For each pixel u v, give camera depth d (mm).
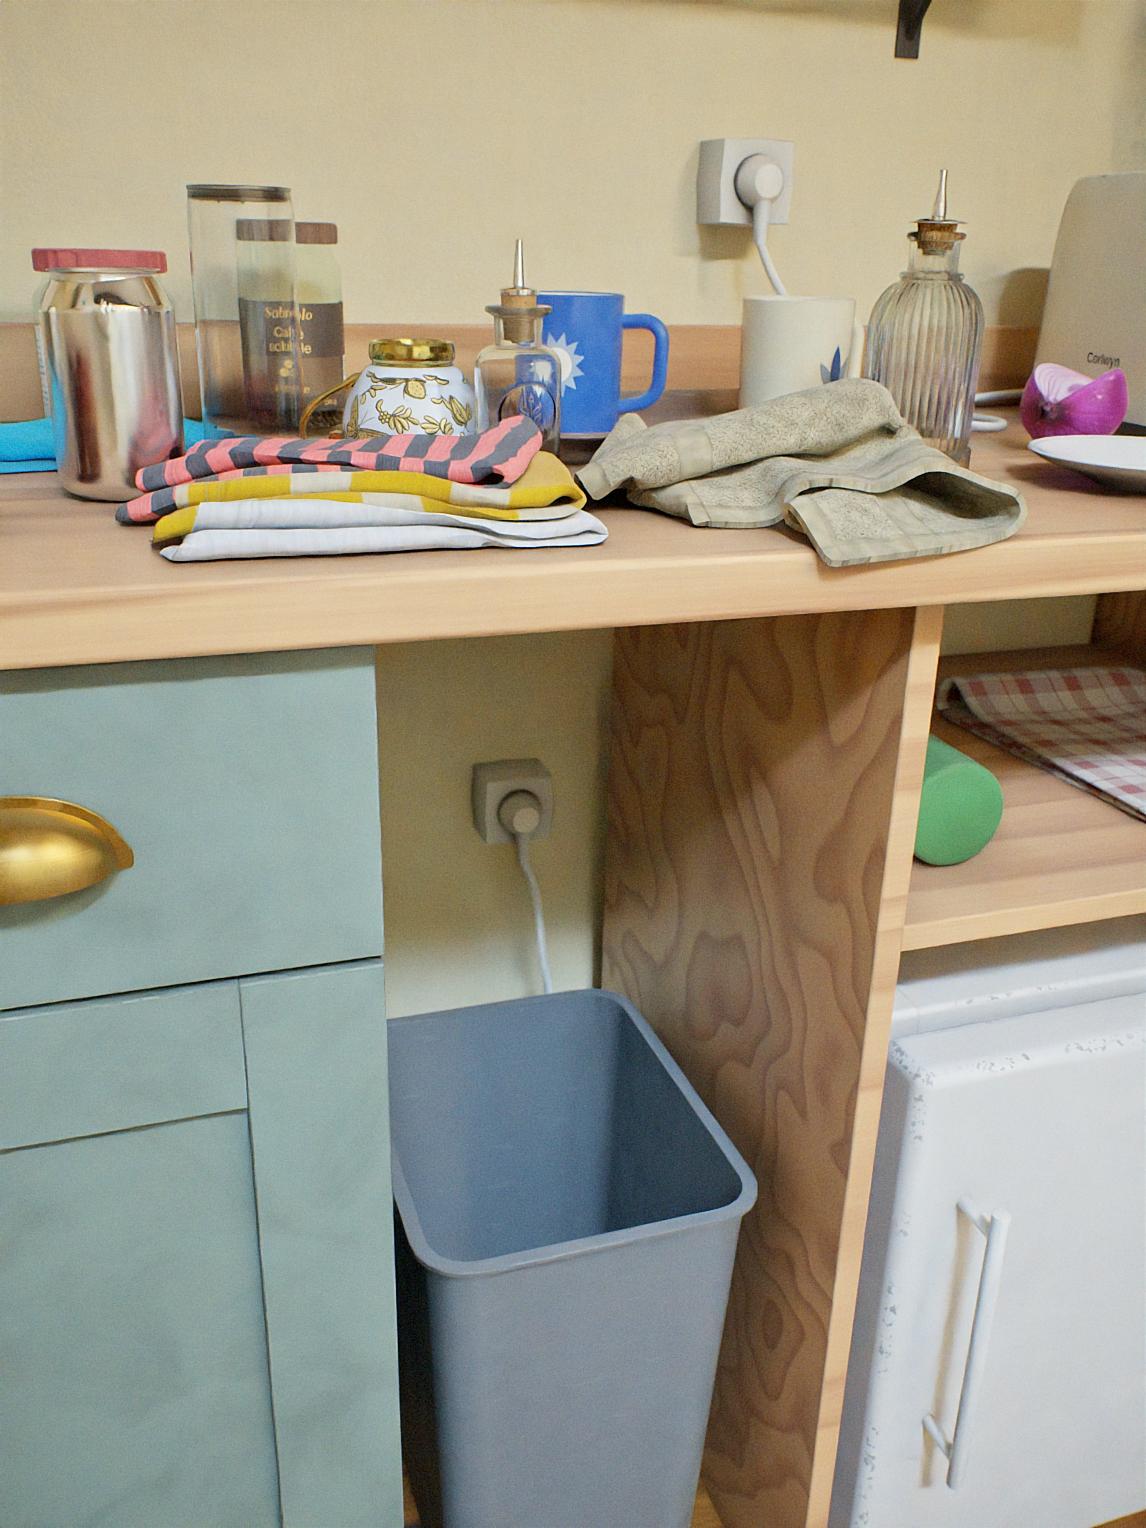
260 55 952
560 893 1283
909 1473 959
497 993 1301
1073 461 777
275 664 582
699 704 986
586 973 1326
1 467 775
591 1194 1186
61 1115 626
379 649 1138
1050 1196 900
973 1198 876
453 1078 1110
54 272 657
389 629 572
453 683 1170
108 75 927
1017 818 945
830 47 1079
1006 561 661
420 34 980
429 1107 1111
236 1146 671
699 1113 974
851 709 776
